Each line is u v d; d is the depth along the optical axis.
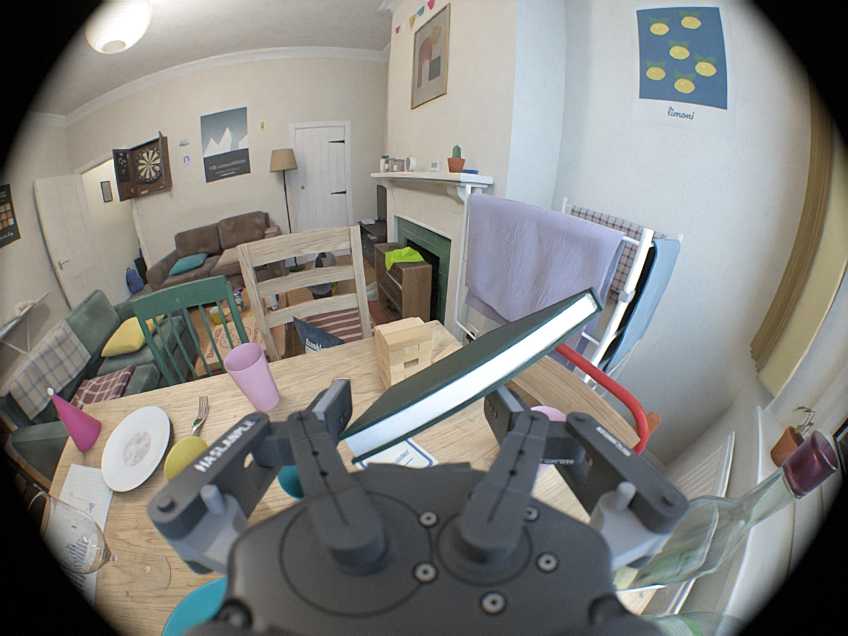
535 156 0.885
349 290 2.402
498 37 0.609
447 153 1.171
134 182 1.317
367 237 3.048
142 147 1.211
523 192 0.954
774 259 0.265
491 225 0.624
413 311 1.572
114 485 0.127
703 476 0.291
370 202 3.118
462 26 0.718
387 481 0.054
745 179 0.291
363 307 0.880
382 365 0.420
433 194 1.330
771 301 0.294
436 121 1.168
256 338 0.950
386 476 0.056
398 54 1.288
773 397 0.186
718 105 0.262
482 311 0.778
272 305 1.181
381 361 0.419
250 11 0.729
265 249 0.643
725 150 0.317
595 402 0.379
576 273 0.438
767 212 0.254
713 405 0.503
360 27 1.403
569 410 0.441
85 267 1.077
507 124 0.779
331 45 1.673
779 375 0.181
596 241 0.374
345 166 2.708
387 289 1.720
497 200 0.585
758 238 0.307
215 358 0.806
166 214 1.784
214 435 0.297
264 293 0.686
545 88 0.722
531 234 0.517
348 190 2.880
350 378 0.446
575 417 0.078
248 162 2.094
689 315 0.597
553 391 0.474
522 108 0.738
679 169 0.499
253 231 2.308
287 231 2.759
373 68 2.140
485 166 0.963
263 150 2.117
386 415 0.099
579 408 0.416
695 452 0.492
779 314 0.228
